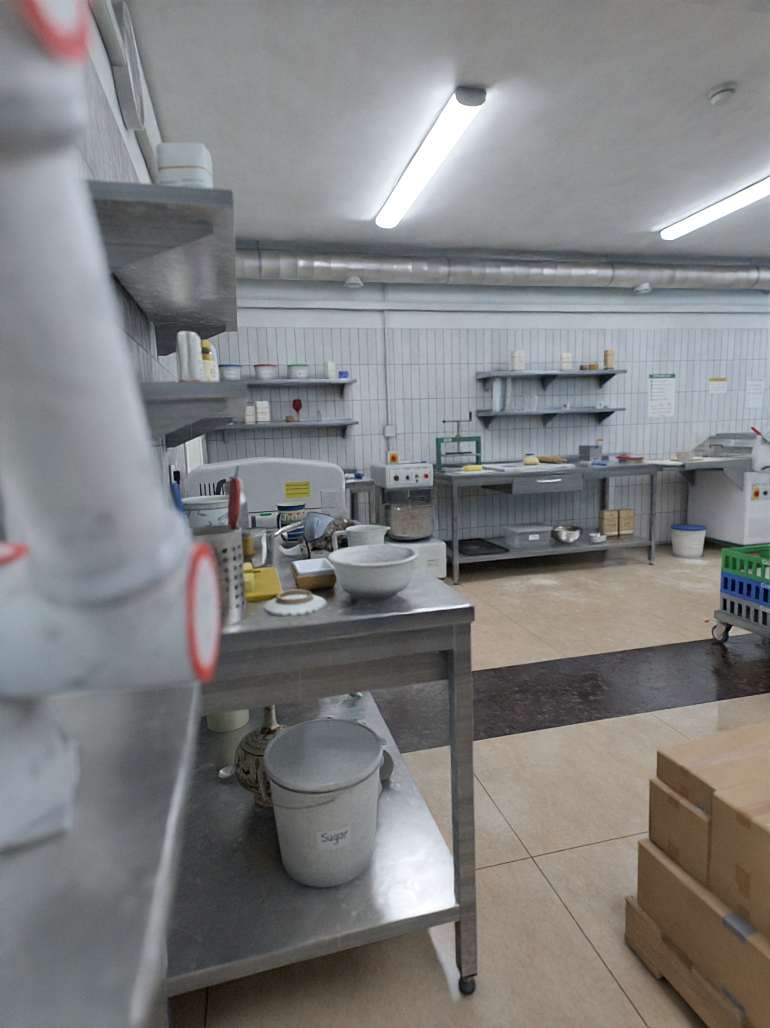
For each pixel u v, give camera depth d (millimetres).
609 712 2491
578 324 5322
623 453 5180
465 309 5003
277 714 2123
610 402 5504
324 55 2289
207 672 479
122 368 348
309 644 1098
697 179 3604
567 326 5298
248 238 4310
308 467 2478
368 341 4873
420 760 2176
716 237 4758
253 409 4509
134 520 387
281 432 4795
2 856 436
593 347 5387
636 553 5482
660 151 3209
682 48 2352
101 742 590
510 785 2009
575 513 5568
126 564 397
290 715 2112
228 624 1084
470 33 2199
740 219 4363
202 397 1008
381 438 5008
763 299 5764
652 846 1328
